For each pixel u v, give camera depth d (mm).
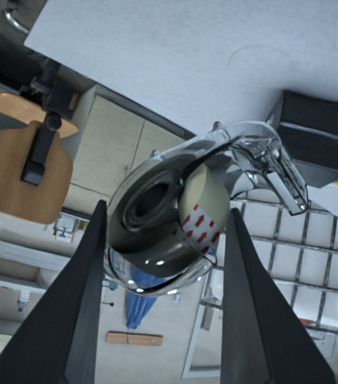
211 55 286
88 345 116
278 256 1812
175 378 3041
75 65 355
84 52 326
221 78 318
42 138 1219
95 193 1980
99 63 341
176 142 2364
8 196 1156
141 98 401
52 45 323
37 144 1211
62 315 95
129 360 2754
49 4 259
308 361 91
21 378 80
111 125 2062
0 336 1867
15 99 1289
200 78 327
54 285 102
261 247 1858
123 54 315
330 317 1641
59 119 1234
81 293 102
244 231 127
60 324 93
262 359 94
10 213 1152
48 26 291
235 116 389
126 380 2724
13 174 1179
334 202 626
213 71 310
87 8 257
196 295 3237
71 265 109
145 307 2786
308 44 238
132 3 242
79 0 249
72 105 2270
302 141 323
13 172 1180
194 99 373
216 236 131
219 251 1972
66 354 87
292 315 102
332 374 88
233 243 130
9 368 81
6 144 1175
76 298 100
